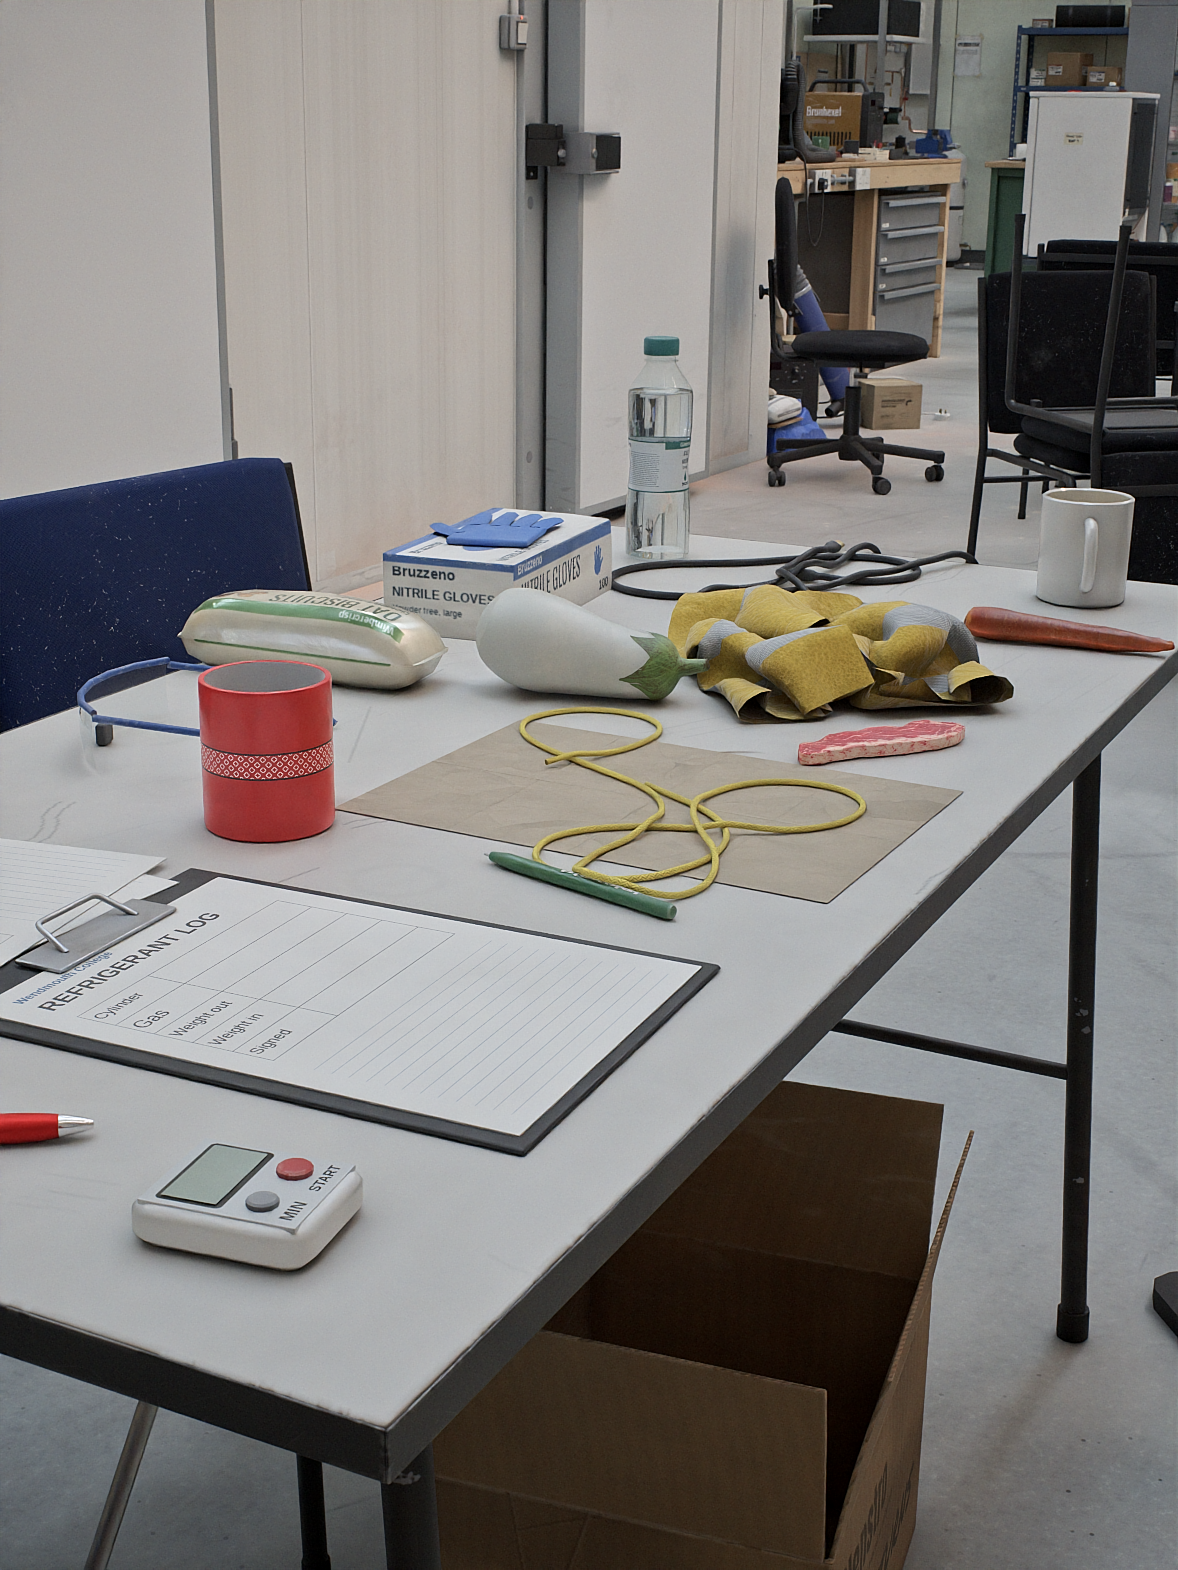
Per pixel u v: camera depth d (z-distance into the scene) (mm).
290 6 4735
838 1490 1828
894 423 8117
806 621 1639
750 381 7195
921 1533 1810
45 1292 793
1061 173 11139
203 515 2066
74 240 4055
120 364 4223
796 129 8661
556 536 1857
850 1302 1772
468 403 5650
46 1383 2006
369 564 5359
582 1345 1392
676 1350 1843
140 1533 1797
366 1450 720
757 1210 1783
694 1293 1820
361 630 1597
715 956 1116
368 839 1287
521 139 5635
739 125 6816
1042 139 11140
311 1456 732
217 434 4525
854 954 1121
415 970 1081
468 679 1650
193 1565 1758
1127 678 1678
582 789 1384
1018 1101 2605
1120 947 3091
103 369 4182
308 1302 788
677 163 6177
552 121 5681
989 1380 2030
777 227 6607
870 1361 1783
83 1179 876
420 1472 918
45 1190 867
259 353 4834
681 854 1265
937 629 1622
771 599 1685
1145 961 3041
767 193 7076
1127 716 1624
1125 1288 2192
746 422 7224
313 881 1216
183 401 4410
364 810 1337
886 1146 1747
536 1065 975
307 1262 809
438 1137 916
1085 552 1862
